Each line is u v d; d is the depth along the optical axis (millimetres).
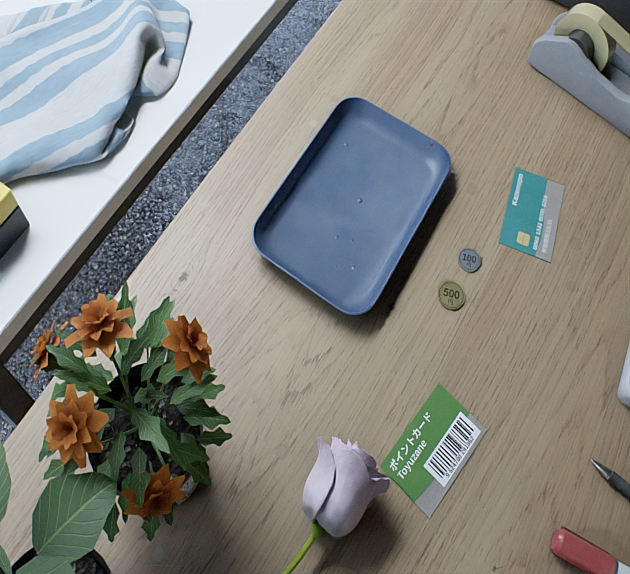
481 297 598
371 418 548
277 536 506
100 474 369
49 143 707
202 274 608
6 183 715
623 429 543
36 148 704
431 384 561
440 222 634
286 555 500
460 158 668
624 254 619
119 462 384
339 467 477
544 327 585
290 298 597
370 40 743
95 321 375
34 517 354
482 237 627
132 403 449
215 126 1803
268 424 545
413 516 513
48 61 763
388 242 621
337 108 676
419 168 660
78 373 394
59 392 440
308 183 652
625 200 646
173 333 398
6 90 759
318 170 659
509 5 770
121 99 736
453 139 679
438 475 526
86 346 368
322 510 474
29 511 513
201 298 597
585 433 542
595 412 550
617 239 626
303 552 484
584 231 630
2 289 657
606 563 480
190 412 407
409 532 507
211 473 527
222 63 795
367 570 495
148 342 434
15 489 521
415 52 735
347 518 473
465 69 724
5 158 702
